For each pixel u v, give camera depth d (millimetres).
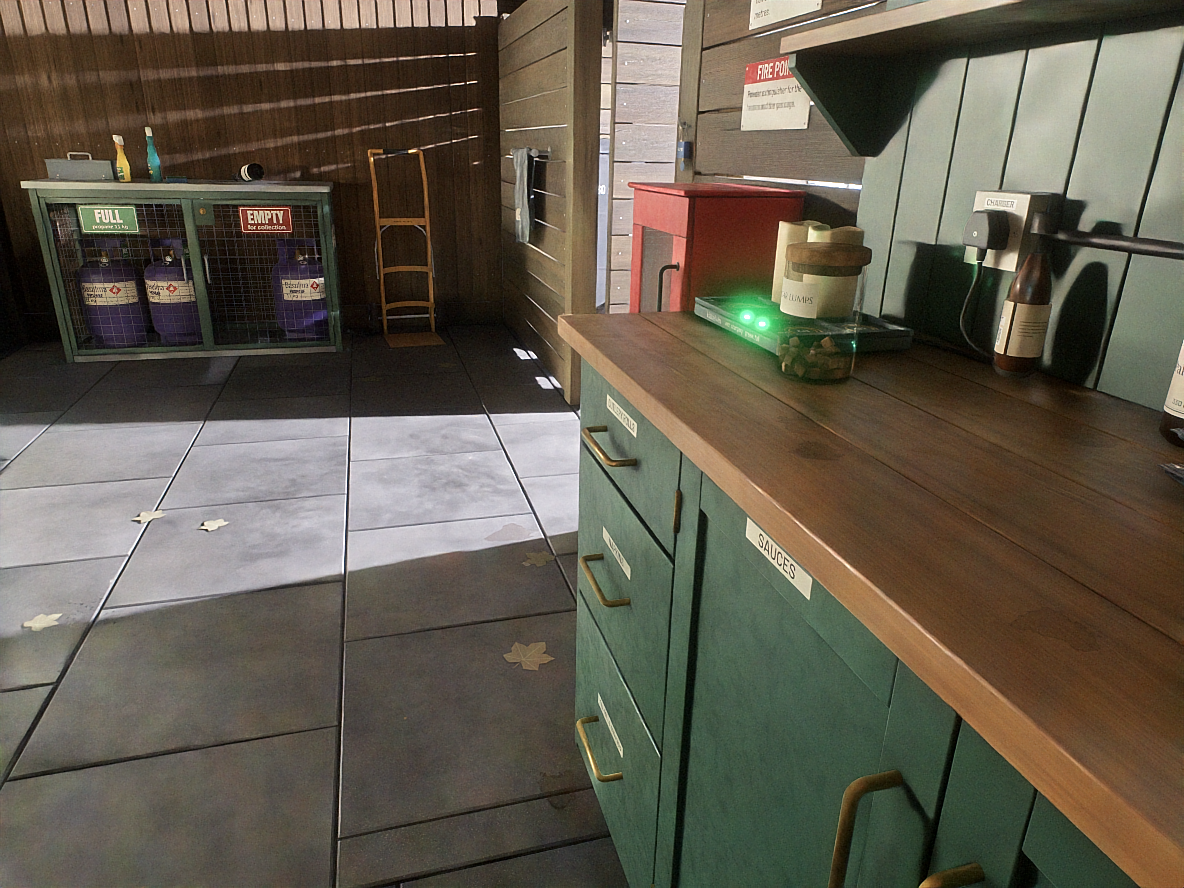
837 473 632
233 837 1368
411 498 2691
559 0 3337
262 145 4642
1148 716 365
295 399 3691
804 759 647
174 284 4311
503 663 1843
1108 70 835
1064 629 430
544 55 3668
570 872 1317
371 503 2646
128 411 3478
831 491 598
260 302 4832
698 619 849
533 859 1339
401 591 2129
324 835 1376
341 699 1719
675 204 1593
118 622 1967
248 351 4413
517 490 2774
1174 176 776
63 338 4139
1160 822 307
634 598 1043
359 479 2833
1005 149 973
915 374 926
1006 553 511
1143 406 825
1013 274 975
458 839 1374
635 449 991
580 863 1334
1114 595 465
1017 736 367
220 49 4421
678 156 2137
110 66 4314
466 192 5044
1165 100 779
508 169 4780
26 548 2307
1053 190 910
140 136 4460
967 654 406
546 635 1953
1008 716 372
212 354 4367
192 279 4364
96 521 2479
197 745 1575
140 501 2622
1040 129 922
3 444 3074
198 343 4496
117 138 3985
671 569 896
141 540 2368
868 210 1244
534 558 2311
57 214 4480
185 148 4539
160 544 2347
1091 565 499
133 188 3968
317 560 2278
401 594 2115
